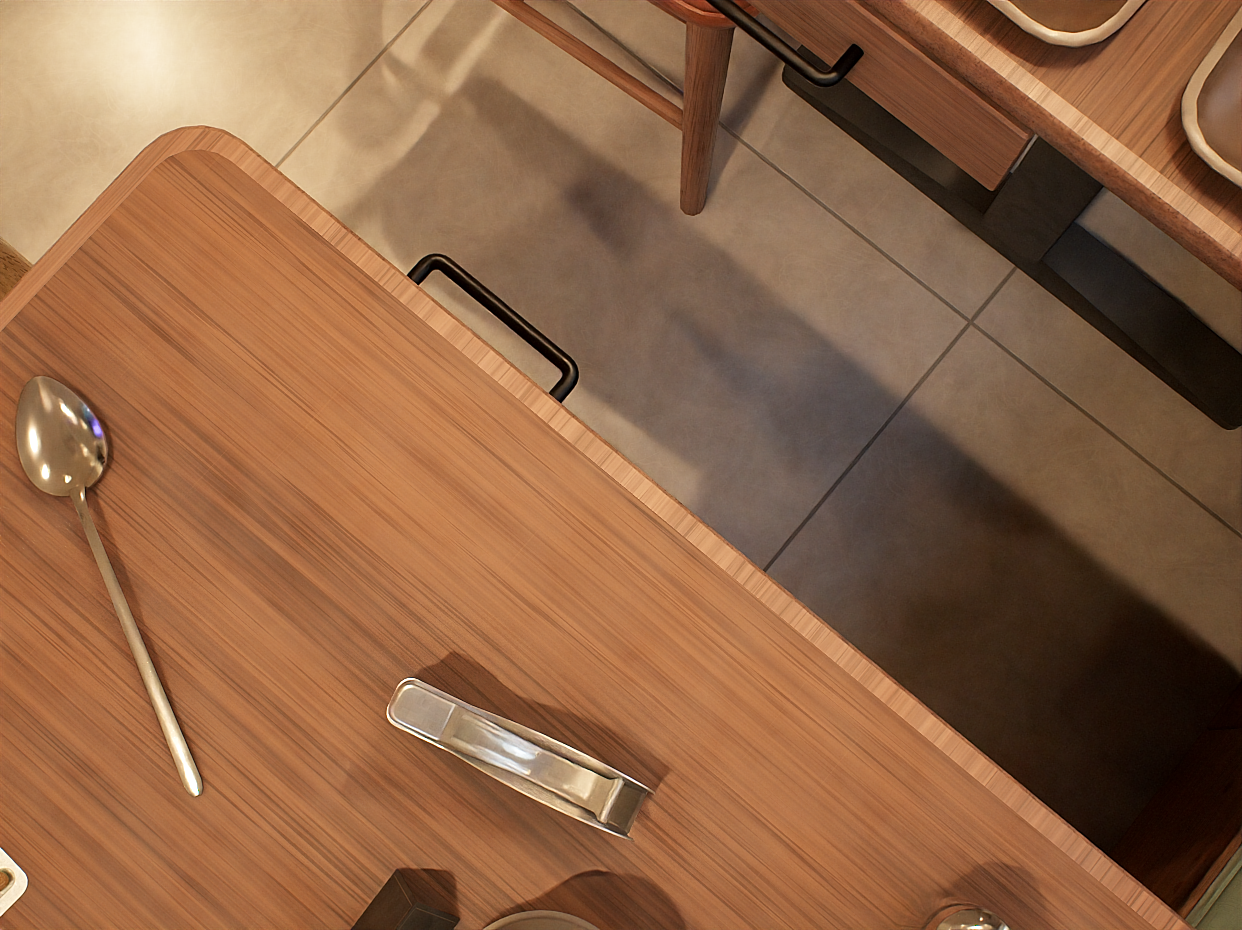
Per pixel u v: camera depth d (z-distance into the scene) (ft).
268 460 2.656
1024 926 2.534
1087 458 5.106
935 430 5.119
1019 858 2.552
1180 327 5.046
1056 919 2.536
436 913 2.447
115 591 2.578
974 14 2.801
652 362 5.152
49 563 2.624
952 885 2.544
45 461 2.641
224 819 2.555
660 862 2.547
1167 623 5.017
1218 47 2.730
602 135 5.284
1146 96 2.776
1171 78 2.782
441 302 5.182
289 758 2.572
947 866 2.549
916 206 5.249
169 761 2.570
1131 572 5.044
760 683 2.597
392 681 2.594
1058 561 5.048
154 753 2.572
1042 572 5.042
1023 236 4.934
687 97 4.407
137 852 2.545
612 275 5.201
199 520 2.638
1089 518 5.073
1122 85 2.780
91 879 2.537
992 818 2.562
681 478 5.087
